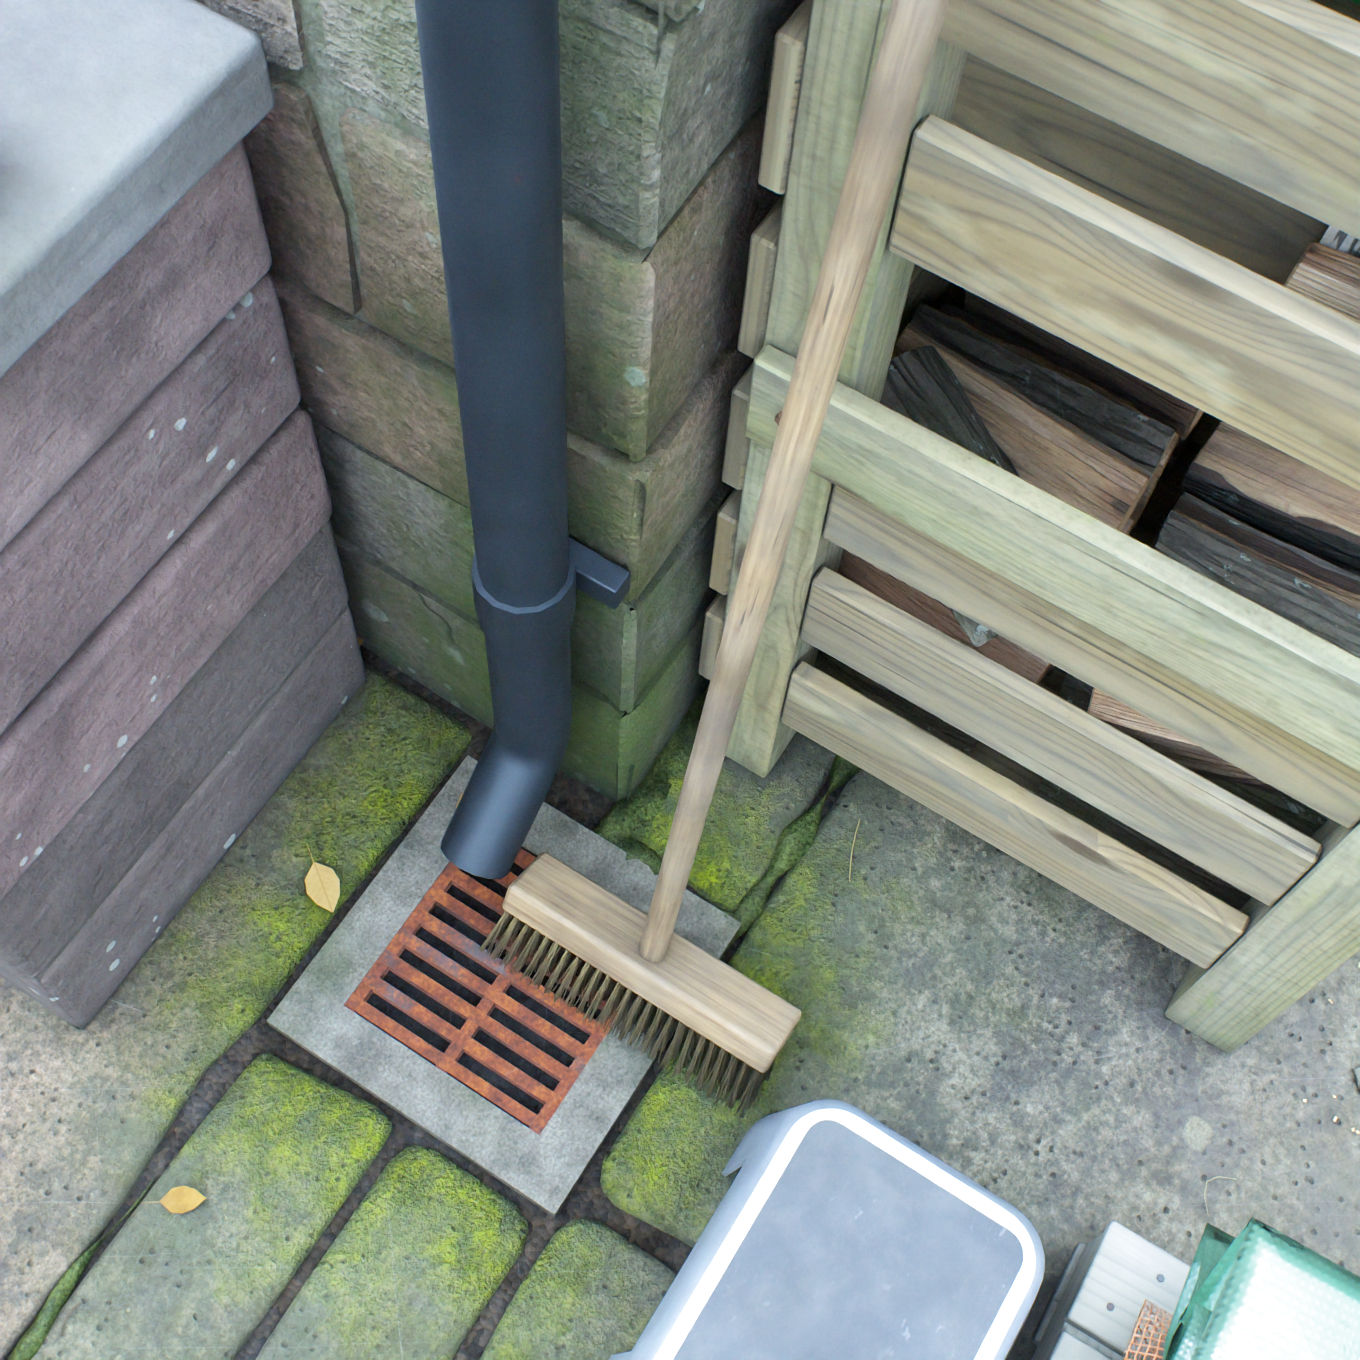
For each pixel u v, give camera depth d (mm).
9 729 1245
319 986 1653
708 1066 1582
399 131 1087
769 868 1734
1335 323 923
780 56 983
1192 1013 1636
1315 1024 1684
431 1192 1578
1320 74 803
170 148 1013
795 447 1030
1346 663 1100
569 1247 1562
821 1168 1383
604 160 983
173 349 1163
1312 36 791
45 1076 1608
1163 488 1832
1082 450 1425
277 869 1709
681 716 1784
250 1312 1527
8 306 959
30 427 1070
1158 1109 1640
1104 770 1386
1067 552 1156
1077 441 1425
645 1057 1636
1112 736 1360
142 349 1132
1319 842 1329
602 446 1250
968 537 1206
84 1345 1506
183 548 1319
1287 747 1224
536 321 1015
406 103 1055
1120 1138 1627
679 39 904
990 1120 1628
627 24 882
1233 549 1524
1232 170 872
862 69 957
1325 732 1152
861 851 1743
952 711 1448
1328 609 1495
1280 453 1593
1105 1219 1593
